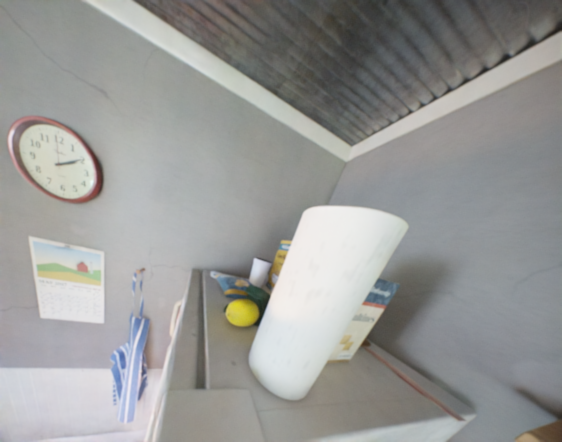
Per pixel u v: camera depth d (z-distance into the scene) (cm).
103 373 97.3
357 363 37.3
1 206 59.0
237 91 61.0
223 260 87.0
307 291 18.4
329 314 17.9
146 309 87.7
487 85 40.9
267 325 23.5
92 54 50.5
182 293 89.0
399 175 57.5
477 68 41.4
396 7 35.8
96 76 52.4
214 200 74.6
